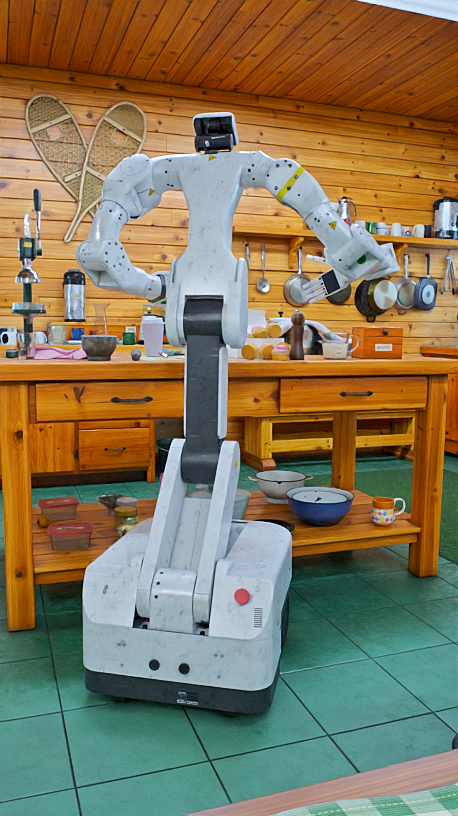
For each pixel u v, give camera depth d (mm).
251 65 4254
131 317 4745
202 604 1670
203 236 1911
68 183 4457
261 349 2444
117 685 1733
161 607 1692
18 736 1627
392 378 2540
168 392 2257
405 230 5249
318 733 1657
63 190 4468
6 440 2111
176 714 1735
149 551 1768
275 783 1469
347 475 3346
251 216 4924
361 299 5212
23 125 4334
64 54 4093
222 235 1900
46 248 4479
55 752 1568
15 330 4296
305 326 2912
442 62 4147
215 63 4228
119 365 2155
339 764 1536
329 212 1871
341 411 2508
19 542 2163
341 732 1664
